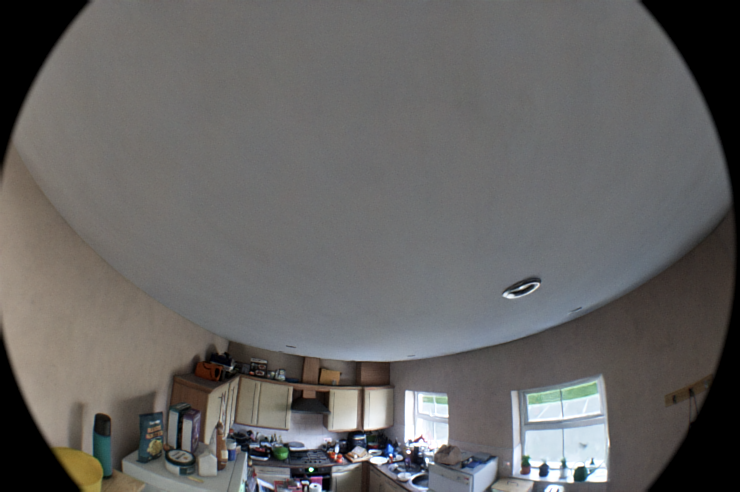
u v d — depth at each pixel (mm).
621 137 53
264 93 76
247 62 59
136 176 101
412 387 2557
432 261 216
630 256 193
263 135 98
